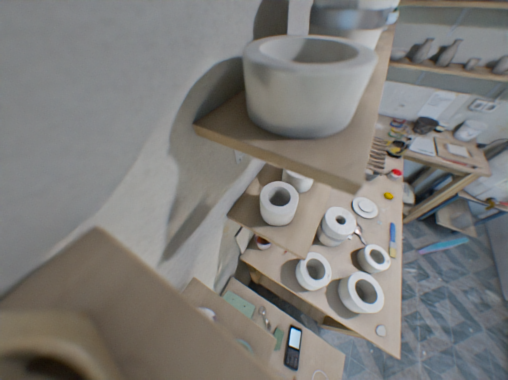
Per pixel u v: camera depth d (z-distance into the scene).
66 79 0.133
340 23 0.272
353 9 0.257
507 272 1.432
